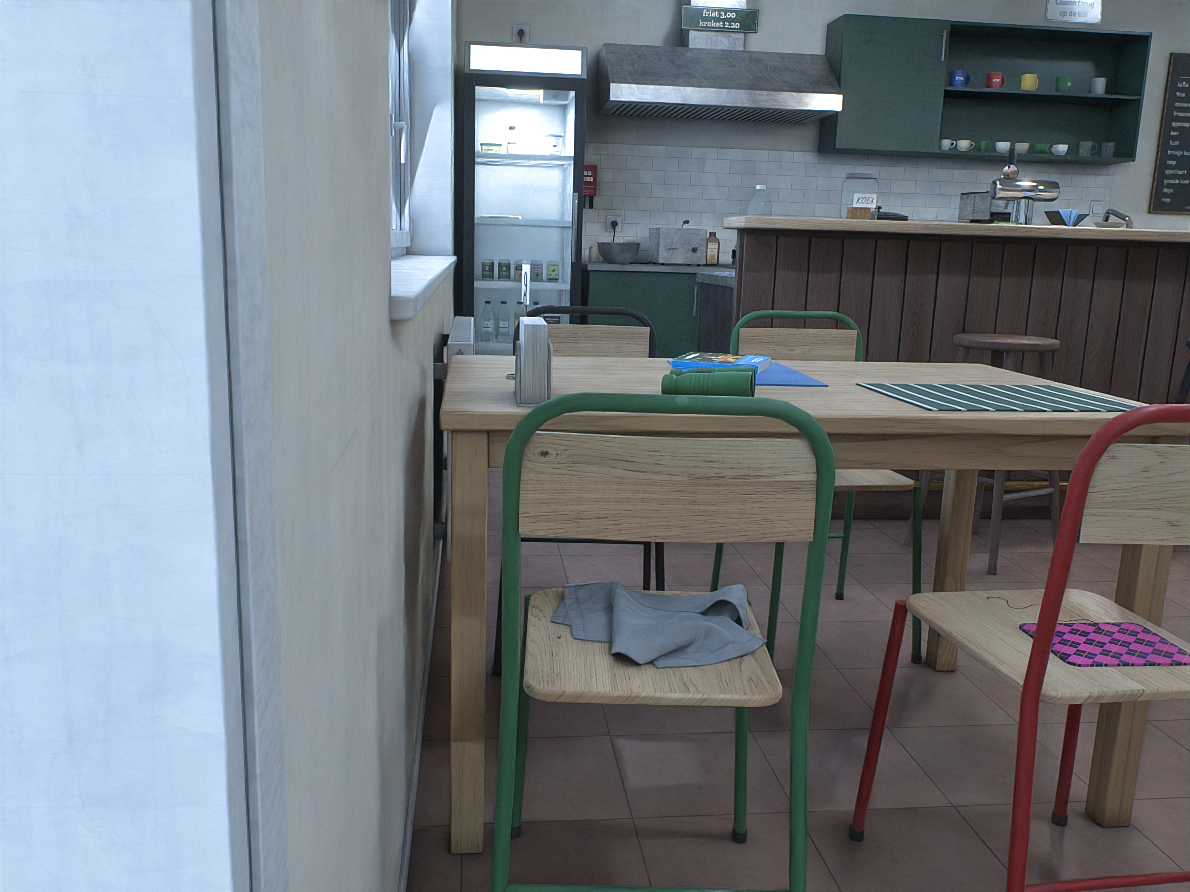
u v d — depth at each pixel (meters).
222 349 0.414
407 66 4.099
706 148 5.627
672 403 1.089
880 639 2.600
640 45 5.240
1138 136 5.636
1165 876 1.299
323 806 0.708
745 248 3.493
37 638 0.408
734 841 1.693
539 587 2.915
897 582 3.055
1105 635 1.448
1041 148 5.640
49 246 0.378
